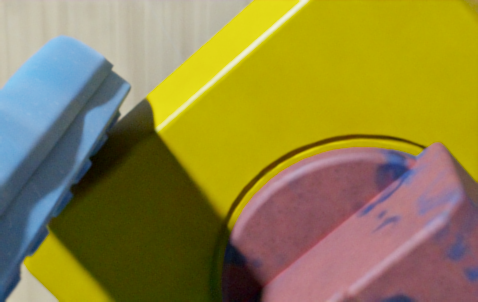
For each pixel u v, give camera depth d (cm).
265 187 11.3
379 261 9.5
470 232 9.4
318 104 11.1
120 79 11.4
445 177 10.0
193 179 11.4
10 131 8.2
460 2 10.8
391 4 10.8
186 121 11.3
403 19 10.8
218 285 11.8
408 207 10.1
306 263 11.0
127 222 11.6
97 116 10.0
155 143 11.3
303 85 11.1
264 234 11.3
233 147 11.3
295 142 11.3
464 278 9.5
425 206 9.8
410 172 10.9
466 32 10.9
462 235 9.4
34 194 7.8
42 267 11.8
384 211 10.5
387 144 11.3
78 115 9.7
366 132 11.2
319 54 11.0
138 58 19.2
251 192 11.5
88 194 11.5
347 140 11.3
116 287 11.9
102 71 11.0
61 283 11.9
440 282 9.5
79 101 9.9
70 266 11.8
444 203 9.5
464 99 11.1
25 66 10.2
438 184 10.0
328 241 11.1
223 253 11.7
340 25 10.9
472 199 9.6
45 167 8.3
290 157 11.4
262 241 11.3
